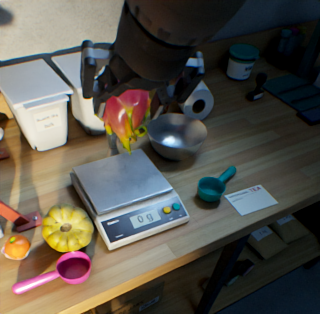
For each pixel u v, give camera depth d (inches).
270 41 42.17
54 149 29.87
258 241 57.26
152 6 8.10
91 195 23.80
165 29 8.65
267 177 28.59
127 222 23.27
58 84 26.30
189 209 25.87
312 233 62.40
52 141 29.17
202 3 7.62
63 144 30.37
